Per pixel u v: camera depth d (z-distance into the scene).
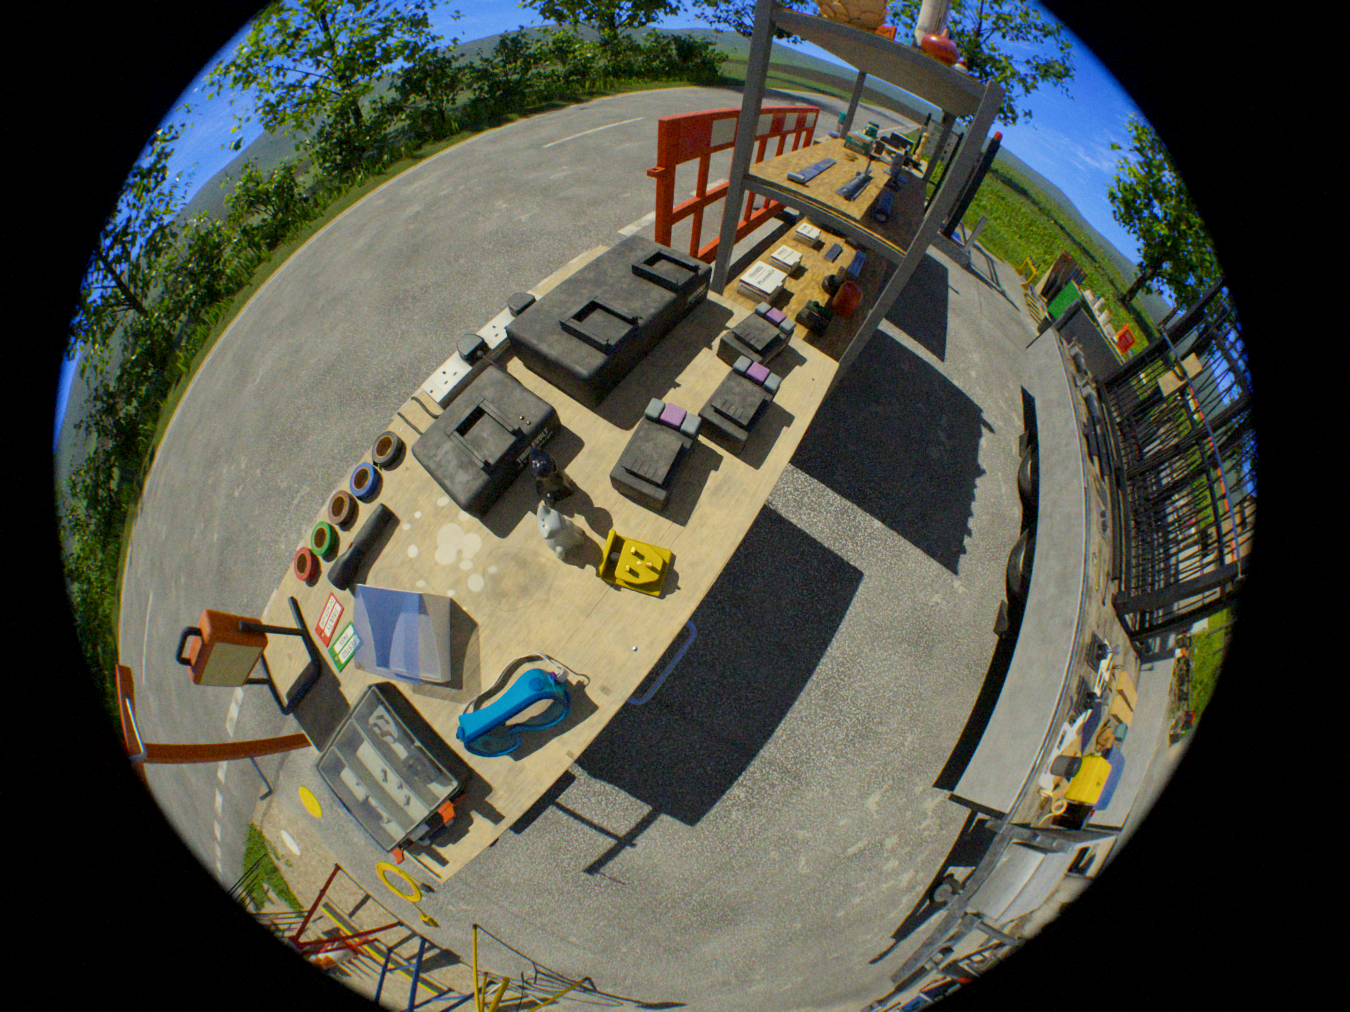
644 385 0.555
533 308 0.504
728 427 0.470
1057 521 0.851
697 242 1.486
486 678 0.375
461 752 0.326
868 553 1.242
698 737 0.976
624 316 0.473
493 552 0.444
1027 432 1.435
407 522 0.453
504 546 0.448
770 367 0.579
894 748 0.901
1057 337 1.173
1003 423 1.556
